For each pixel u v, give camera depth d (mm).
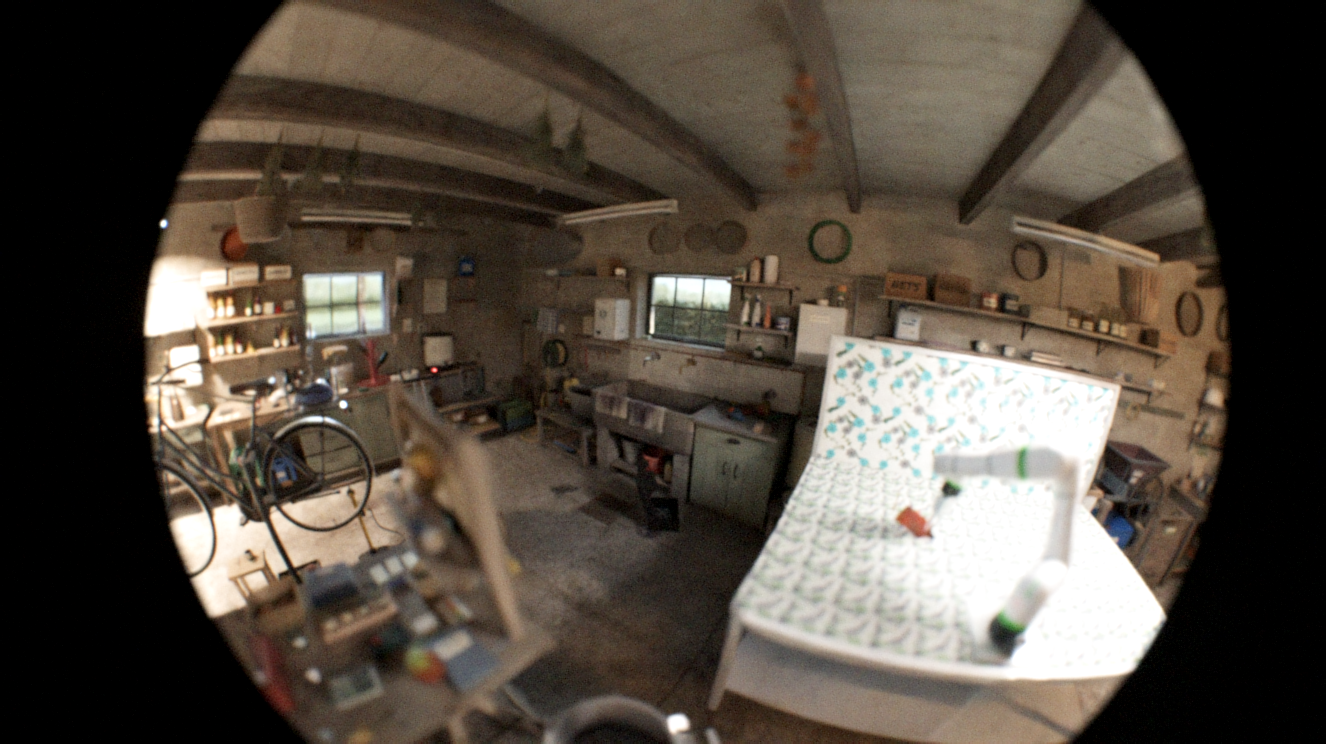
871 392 1791
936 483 1603
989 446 1454
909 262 2199
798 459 2453
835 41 781
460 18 532
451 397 3367
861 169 1861
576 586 1790
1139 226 892
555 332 3355
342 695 306
